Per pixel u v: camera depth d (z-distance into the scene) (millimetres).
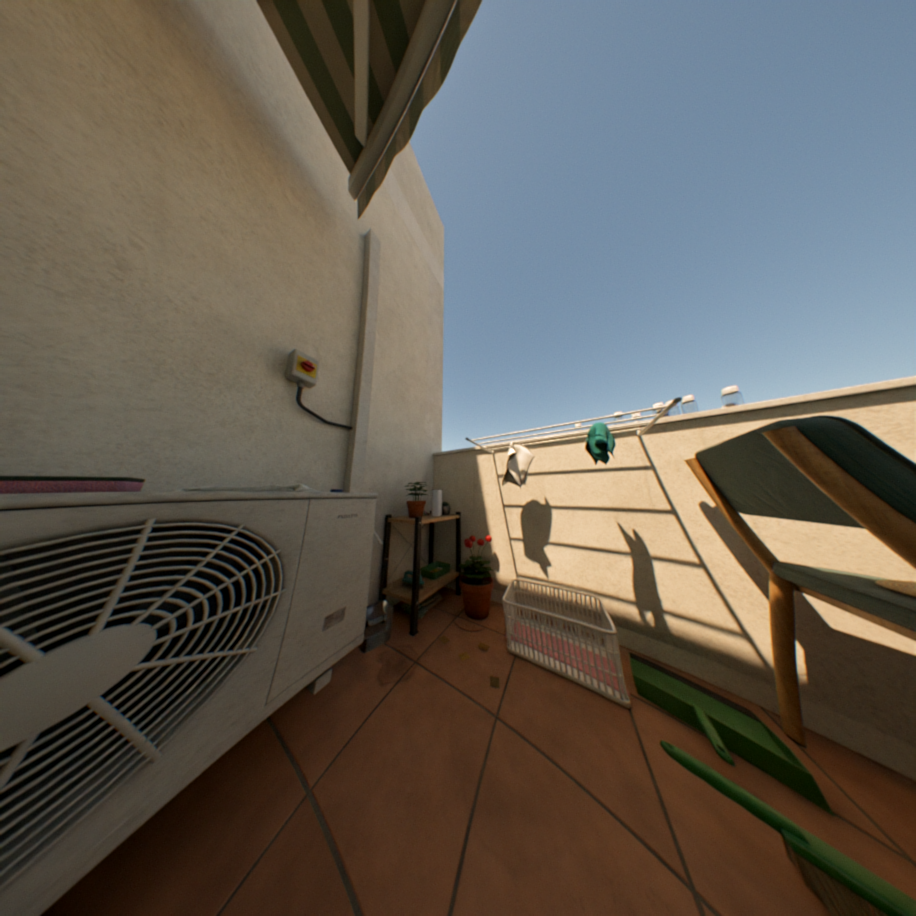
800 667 734
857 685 703
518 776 515
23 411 499
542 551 1114
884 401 745
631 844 465
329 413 960
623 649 890
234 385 710
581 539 1030
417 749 552
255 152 890
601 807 494
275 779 535
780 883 475
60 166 588
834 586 576
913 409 728
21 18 615
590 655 836
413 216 1776
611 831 472
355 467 980
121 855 501
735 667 778
